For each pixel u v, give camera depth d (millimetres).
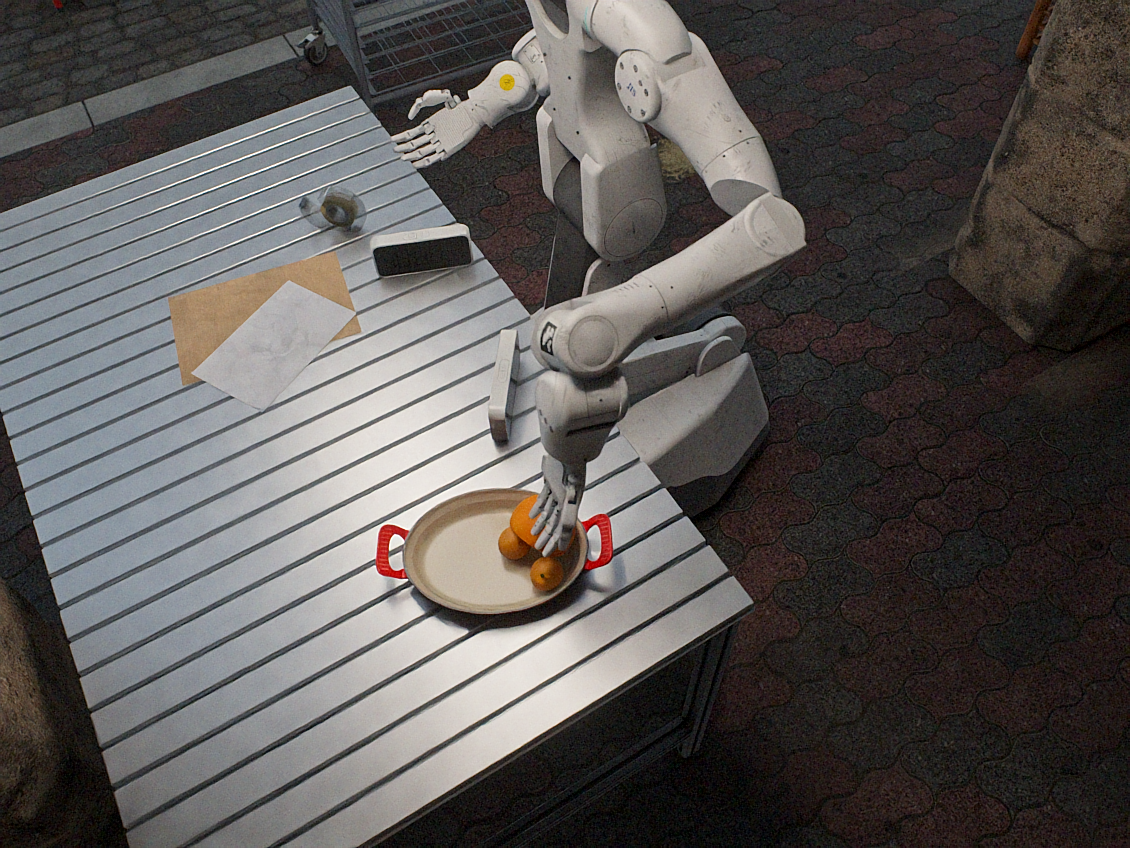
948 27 3576
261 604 1369
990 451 2436
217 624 1352
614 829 1916
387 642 1330
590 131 1474
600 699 1280
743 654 2130
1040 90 2252
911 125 3230
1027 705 2044
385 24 3675
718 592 1363
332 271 1765
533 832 1710
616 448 1516
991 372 2589
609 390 1089
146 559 1416
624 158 1505
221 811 1199
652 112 1204
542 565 1335
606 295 1086
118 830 1726
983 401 2531
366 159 1958
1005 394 2544
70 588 1391
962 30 3562
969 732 2014
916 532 2301
